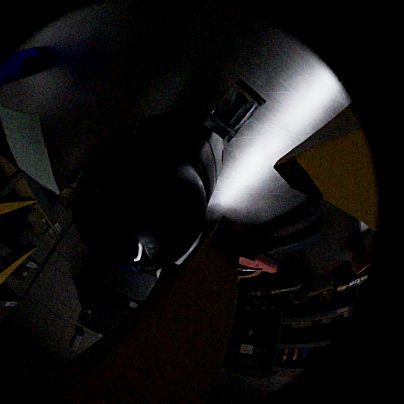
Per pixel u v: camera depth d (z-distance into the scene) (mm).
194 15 52
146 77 116
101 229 67
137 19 63
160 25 68
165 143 87
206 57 85
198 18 54
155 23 66
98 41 86
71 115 176
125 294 1353
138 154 71
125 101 144
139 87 127
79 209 72
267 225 207
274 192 162
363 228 92
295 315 1355
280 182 148
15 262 122
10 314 960
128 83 125
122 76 120
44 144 246
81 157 242
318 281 271
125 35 80
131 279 1340
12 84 131
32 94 152
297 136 102
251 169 155
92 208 67
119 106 151
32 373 470
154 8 51
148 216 66
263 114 105
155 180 67
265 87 85
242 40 60
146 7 50
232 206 208
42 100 161
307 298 1238
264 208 187
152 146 77
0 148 355
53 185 373
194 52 84
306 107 76
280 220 189
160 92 126
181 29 68
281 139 113
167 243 74
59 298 1498
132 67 110
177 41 79
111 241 68
